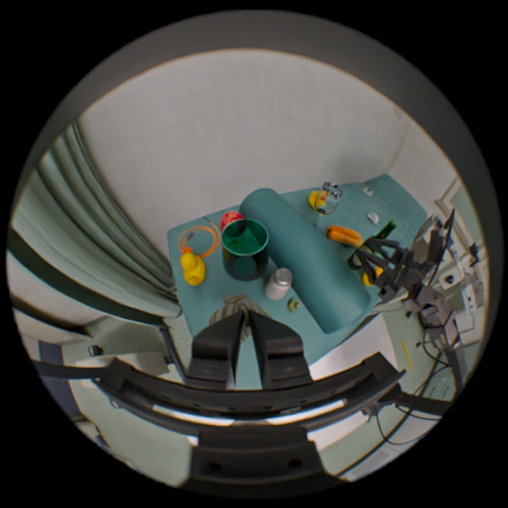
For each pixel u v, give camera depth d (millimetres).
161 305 383
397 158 758
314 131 411
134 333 725
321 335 308
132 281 286
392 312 875
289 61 123
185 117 226
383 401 126
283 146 442
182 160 336
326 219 533
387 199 732
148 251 437
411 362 534
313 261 323
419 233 861
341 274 298
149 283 409
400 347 670
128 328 733
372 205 654
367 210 613
